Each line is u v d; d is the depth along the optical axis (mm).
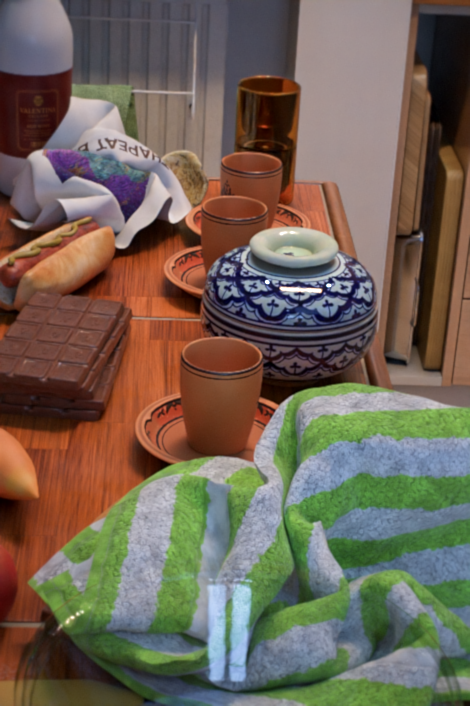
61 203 1432
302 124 2608
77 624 874
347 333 1211
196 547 926
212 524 942
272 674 881
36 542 1037
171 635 897
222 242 1377
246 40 2759
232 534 917
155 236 1533
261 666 883
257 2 2730
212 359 1156
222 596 888
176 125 2692
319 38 2544
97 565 903
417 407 966
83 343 1228
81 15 2601
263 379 1235
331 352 1210
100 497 1092
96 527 945
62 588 904
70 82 1574
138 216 1497
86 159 1499
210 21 2613
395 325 2909
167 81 2658
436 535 990
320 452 935
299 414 965
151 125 2690
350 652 896
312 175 2648
